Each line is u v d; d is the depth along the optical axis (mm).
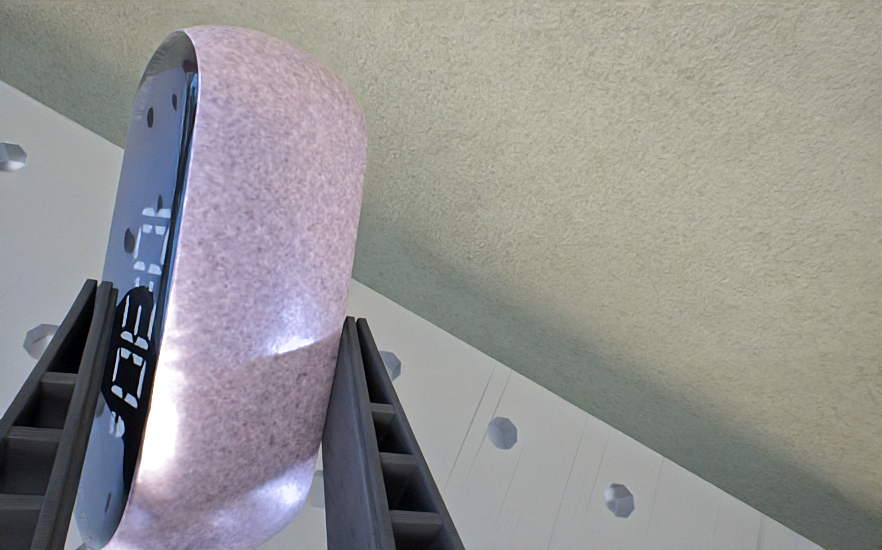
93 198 271
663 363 461
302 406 132
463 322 521
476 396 283
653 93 308
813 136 295
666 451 549
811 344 392
